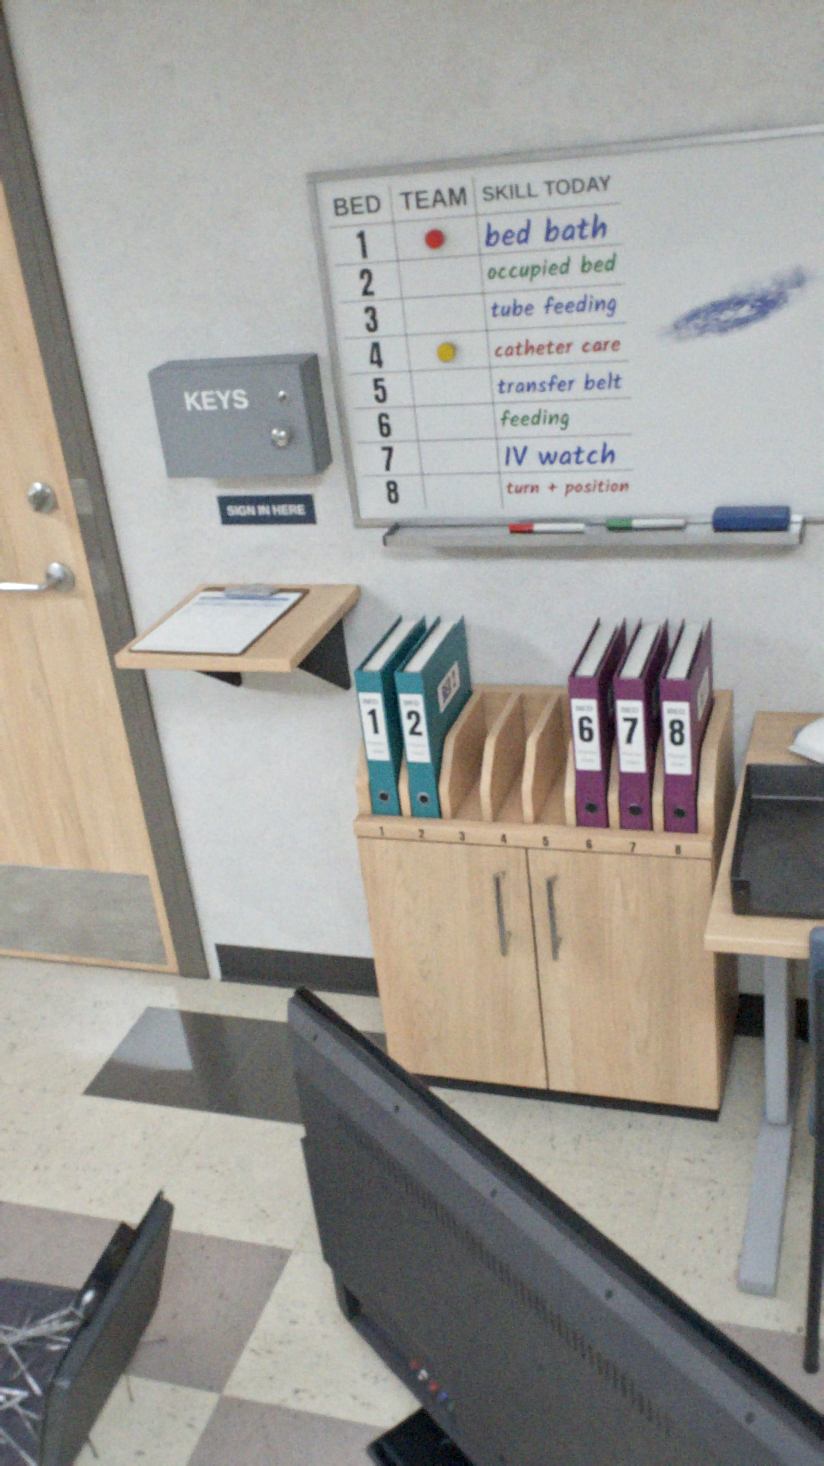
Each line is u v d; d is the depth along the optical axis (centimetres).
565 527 247.2
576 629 262.7
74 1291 246.0
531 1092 279.7
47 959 343.6
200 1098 292.5
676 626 256.4
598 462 245.7
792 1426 135.1
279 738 294.4
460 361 245.2
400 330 246.0
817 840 215.5
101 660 298.3
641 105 219.7
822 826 218.9
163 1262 231.9
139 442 273.3
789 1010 252.9
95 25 240.0
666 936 246.5
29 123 251.3
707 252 225.0
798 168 215.6
